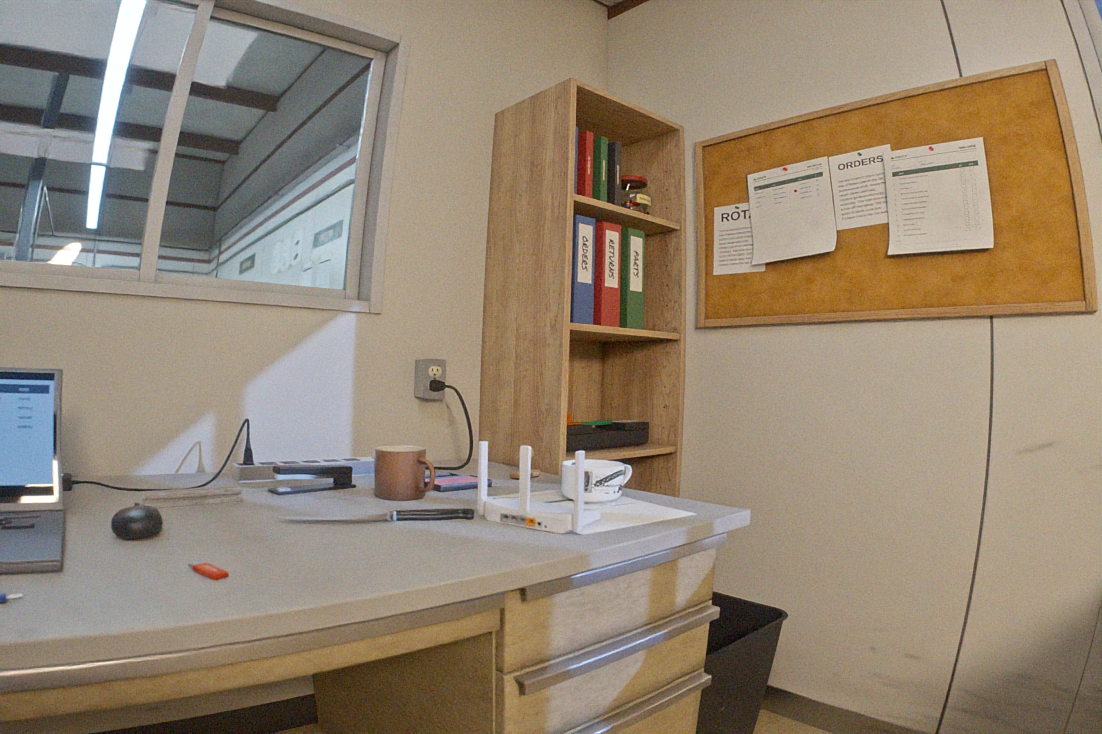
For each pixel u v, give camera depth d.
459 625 0.628
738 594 1.429
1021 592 0.950
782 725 1.238
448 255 1.486
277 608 0.469
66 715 0.862
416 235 1.427
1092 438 0.892
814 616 1.271
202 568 0.530
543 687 0.673
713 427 1.528
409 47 1.388
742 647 1.108
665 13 1.686
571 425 1.440
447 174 1.481
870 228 1.223
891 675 1.113
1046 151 0.941
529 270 1.419
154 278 1.069
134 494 0.841
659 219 1.549
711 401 1.537
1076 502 0.901
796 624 1.302
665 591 0.858
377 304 1.355
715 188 1.531
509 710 0.668
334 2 1.256
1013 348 1.012
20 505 0.608
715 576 1.485
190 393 1.093
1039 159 0.953
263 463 1.078
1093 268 0.884
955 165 1.072
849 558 1.229
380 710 0.914
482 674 0.693
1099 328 0.893
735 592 1.436
